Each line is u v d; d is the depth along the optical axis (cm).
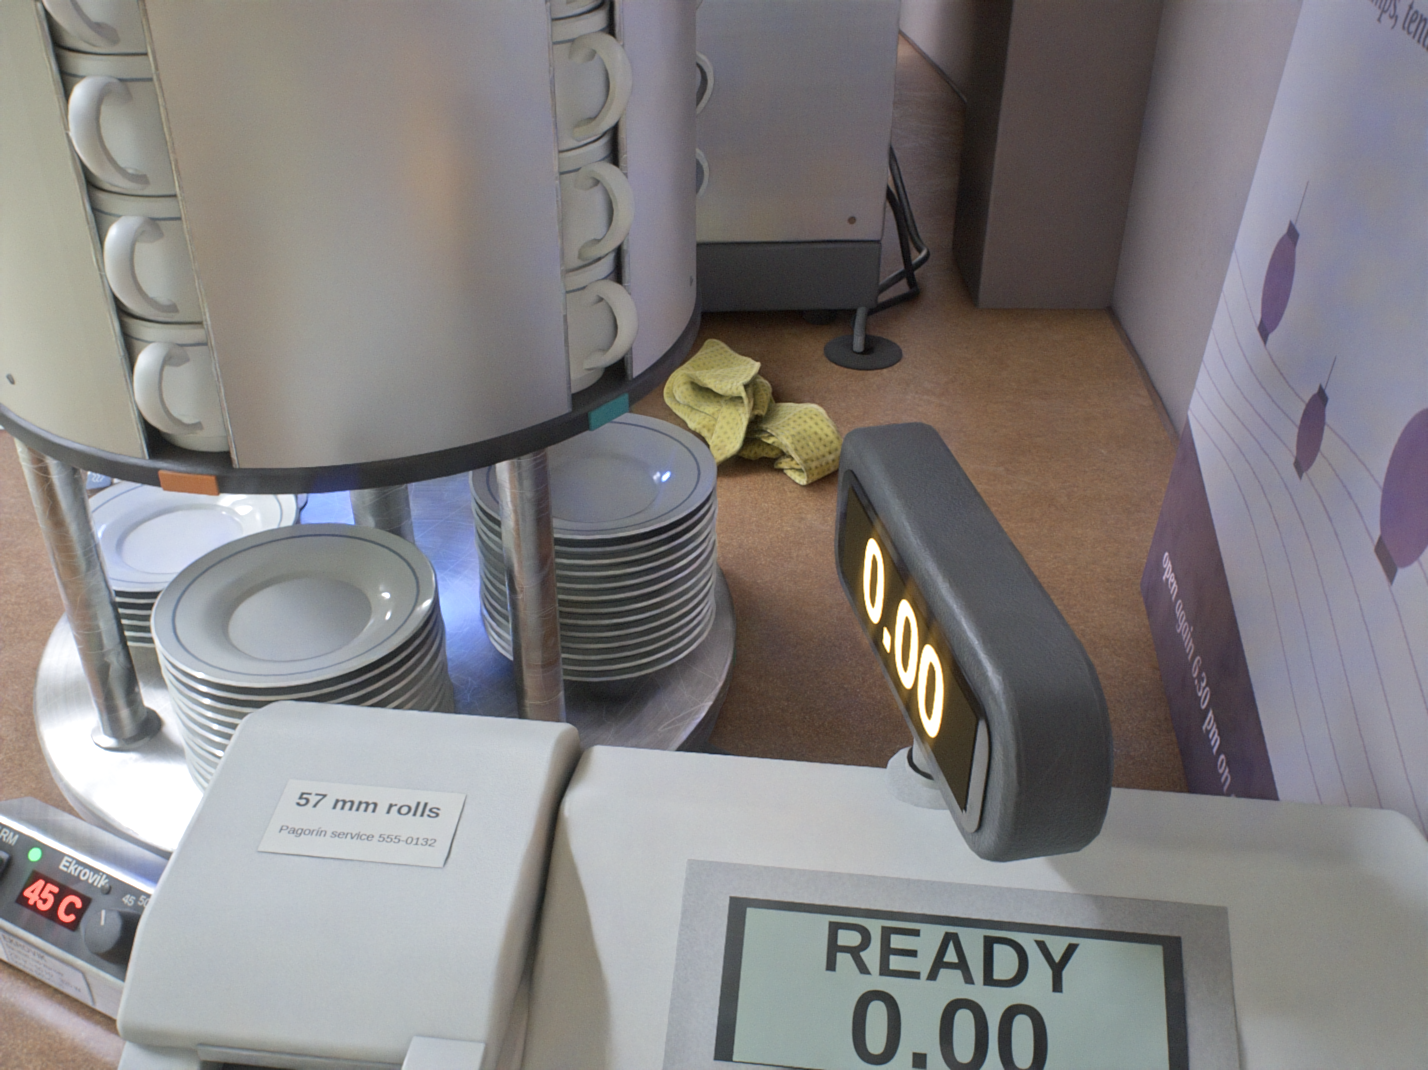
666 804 47.4
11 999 70.4
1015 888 45.2
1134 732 87.4
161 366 57.4
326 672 67.2
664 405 122.1
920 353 130.7
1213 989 43.4
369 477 61.8
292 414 59.9
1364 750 59.2
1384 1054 42.4
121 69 52.5
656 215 66.1
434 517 98.3
